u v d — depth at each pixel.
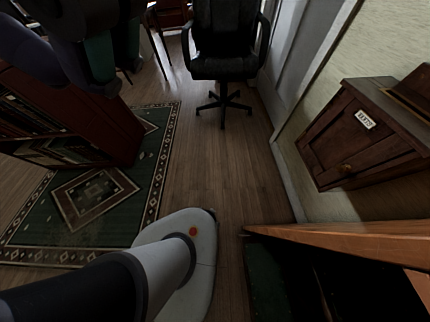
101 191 0.899
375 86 0.277
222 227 0.724
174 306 0.386
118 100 0.895
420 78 0.247
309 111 0.591
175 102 1.476
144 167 0.991
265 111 1.273
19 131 0.615
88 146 0.785
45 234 0.754
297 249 0.640
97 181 0.948
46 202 0.876
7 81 0.394
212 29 0.924
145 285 0.186
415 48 0.255
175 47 2.694
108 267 0.175
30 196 0.912
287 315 0.381
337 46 0.431
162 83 1.783
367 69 0.349
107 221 0.779
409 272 0.073
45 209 0.847
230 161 0.973
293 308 0.389
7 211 0.859
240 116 1.260
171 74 1.930
